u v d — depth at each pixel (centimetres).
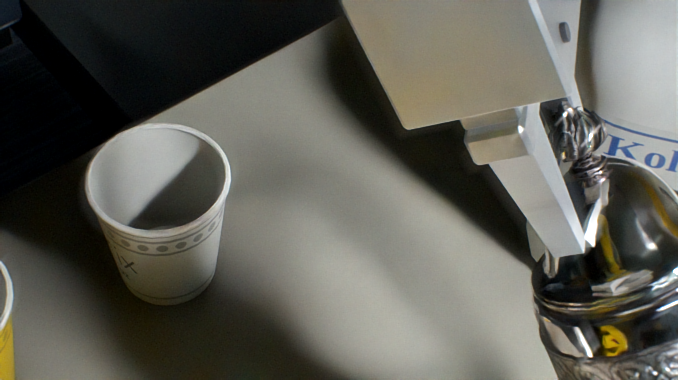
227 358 74.0
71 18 190.6
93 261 77.7
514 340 75.3
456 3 37.2
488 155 40.7
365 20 38.2
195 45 158.6
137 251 70.9
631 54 63.7
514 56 38.2
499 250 79.1
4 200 80.2
